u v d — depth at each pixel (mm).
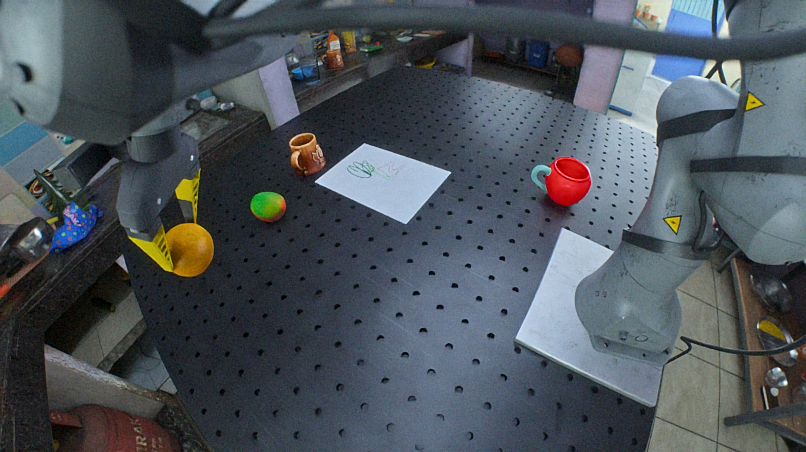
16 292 450
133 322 794
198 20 63
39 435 268
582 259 494
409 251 561
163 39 64
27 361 357
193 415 338
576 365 362
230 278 536
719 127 161
